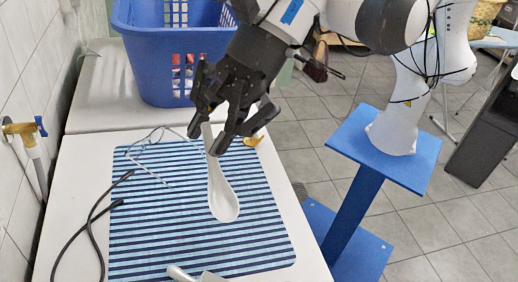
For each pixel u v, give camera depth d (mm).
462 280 1568
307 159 2131
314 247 670
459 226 1842
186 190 740
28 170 674
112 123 884
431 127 2611
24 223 626
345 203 1297
